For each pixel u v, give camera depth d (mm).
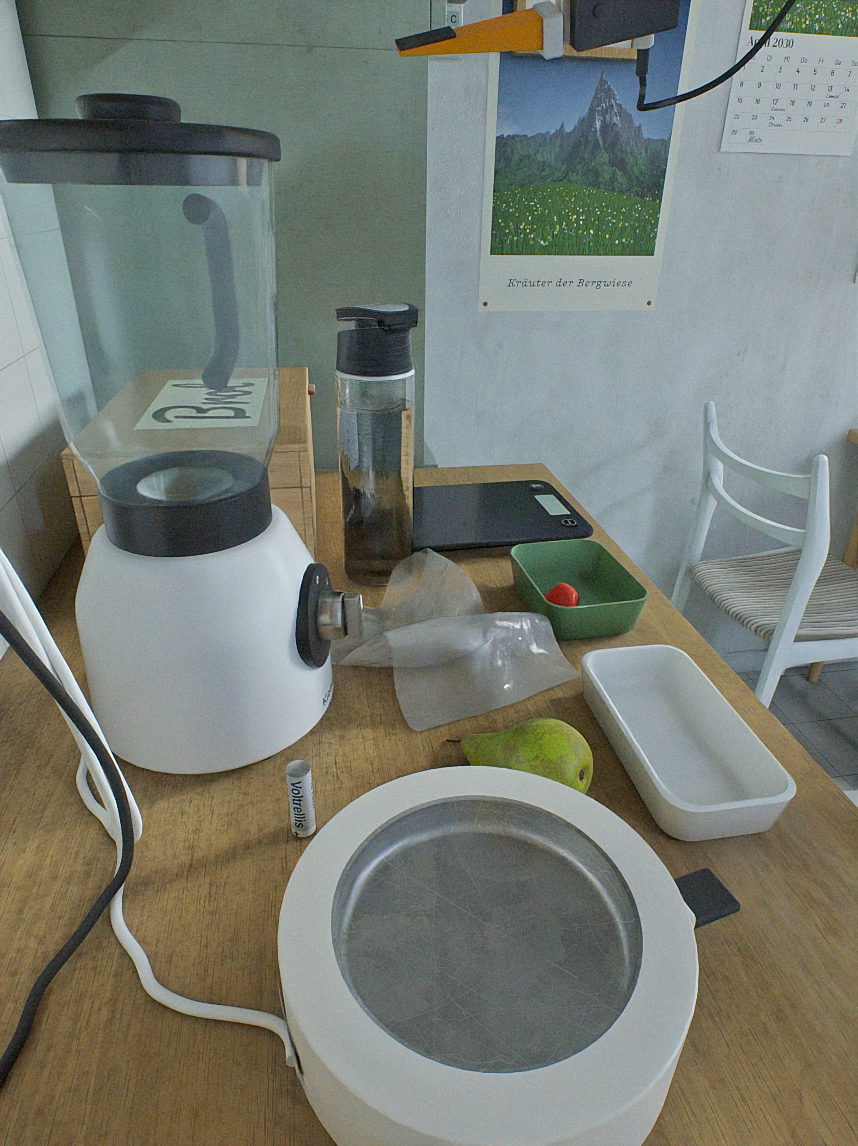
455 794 365
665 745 495
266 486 450
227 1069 313
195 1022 331
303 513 639
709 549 1908
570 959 308
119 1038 324
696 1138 292
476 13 1272
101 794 401
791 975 355
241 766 463
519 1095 243
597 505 1788
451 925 321
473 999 292
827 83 1417
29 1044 320
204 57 757
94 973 350
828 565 1783
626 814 447
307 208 840
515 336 1556
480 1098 242
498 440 1663
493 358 1571
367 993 293
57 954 350
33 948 361
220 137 322
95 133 300
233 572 424
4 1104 299
